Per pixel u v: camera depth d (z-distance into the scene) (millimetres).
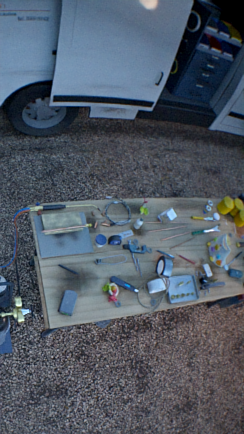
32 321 2467
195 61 1968
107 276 1662
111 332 2437
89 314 1608
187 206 1793
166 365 2354
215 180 2866
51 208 1743
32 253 2618
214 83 2194
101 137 2973
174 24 1436
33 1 1458
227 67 1926
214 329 2436
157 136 3003
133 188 2797
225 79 2086
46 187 2773
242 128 2573
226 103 2242
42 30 1701
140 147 2955
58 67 1944
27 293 2520
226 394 2273
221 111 2372
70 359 2383
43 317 2471
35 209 1742
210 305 2431
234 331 2416
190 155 2951
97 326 2449
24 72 2081
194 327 2448
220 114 2419
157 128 3053
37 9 1524
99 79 2056
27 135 2957
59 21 1622
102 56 1831
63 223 1704
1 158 2876
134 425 2234
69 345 2412
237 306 2421
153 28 1515
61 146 2914
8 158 2866
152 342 2406
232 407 2229
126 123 3046
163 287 1540
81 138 2961
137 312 1610
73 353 2391
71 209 1767
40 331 2441
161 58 1777
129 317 2472
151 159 2906
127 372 2349
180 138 3025
